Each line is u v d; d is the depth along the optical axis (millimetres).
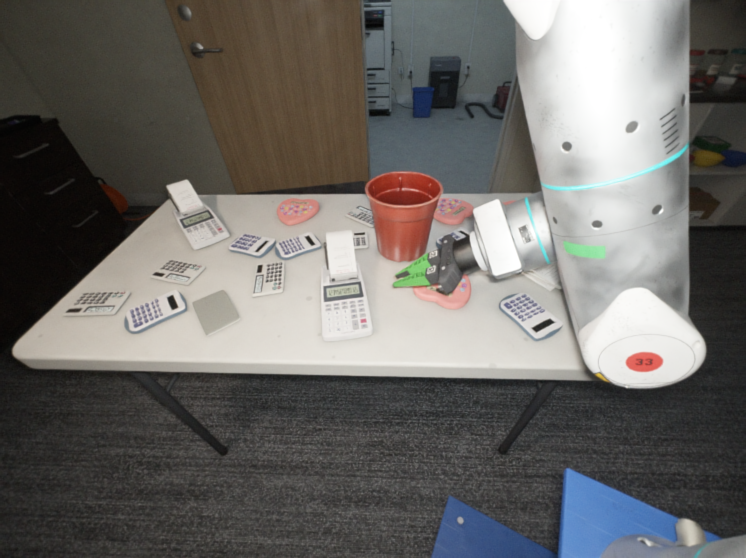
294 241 776
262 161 1954
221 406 1243
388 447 1117
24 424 1211
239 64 1607
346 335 556
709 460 1061
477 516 955
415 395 1256
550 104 232
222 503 1007
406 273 545
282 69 1652
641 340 294
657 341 289
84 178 1793
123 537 950
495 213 395
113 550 928
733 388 1243
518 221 397
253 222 867
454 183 2586
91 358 557
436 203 641
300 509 990
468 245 453
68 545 940
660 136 217
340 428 1169
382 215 637
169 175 2270
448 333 574
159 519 980
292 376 1332
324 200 947
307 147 1943
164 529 962
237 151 1889
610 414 1181
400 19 3780
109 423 1205
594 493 386
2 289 1419
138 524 973
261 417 1207
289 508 993
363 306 597
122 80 1859
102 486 1051
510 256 386
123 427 1193
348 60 1675
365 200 940
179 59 1775
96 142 2123
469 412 1200
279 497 1015
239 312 624
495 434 1139
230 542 935
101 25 1682
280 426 1180
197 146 2116
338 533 944
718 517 948
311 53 1627
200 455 1113
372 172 2781
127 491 1038
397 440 1133
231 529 958
